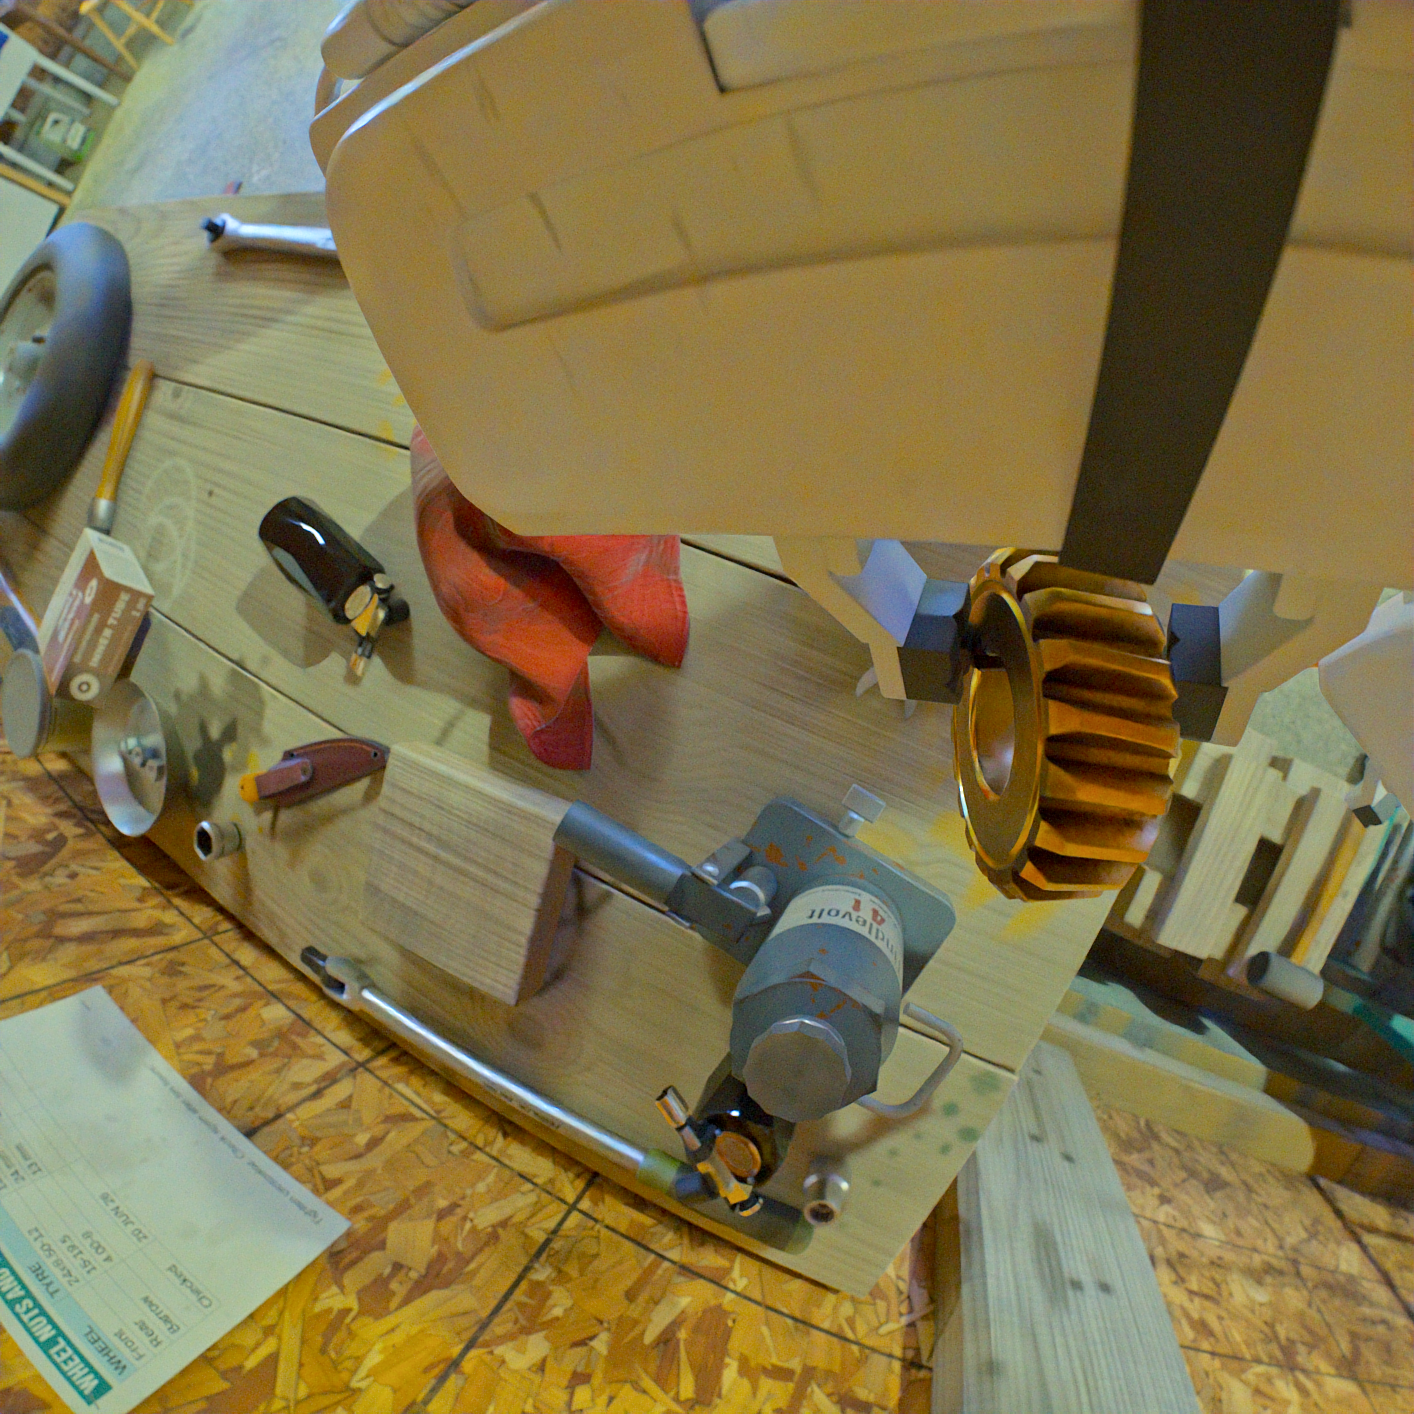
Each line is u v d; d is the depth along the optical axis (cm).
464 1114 49.1
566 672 43.4
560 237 7.3
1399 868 93.0
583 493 10.6
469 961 43.6
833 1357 37.5
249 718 53.7
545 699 44.0
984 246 5.5
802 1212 41.6
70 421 56.1
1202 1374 39.2
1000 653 11.5
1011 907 38.9
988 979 39.3
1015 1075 39.1
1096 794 9.2
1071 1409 30.3
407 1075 50.4
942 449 7.5
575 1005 46.2
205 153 179.9
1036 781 10.0
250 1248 29.3
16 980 36.3
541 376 8.9
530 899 42.3
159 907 53.3
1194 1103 85.0
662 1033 44.6
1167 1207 64.9
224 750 54.7
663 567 42.8
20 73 153.5
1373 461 5.1
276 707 52.7
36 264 55.1
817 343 7.0
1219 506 6.4
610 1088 45.7
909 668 12.3
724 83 5.1
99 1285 21.9
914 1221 40.5
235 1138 36.0
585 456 9.9
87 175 208.2
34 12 142.2
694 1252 44.0
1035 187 5.0
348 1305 29.4
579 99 5.5
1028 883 11.0
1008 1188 54.0
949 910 37.7
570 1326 34.3
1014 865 10.9
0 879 43.5
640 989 44.9
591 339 8.1
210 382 55.4
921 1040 40.4
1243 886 98.0
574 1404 29.0
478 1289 34.5
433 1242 36.5
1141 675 9.1
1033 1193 54.0
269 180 168.6
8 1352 15.8
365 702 50.1
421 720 48.7
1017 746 10.8
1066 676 9.5
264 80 173.0
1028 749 10.3
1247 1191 71.5
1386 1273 54.8
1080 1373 33.5
